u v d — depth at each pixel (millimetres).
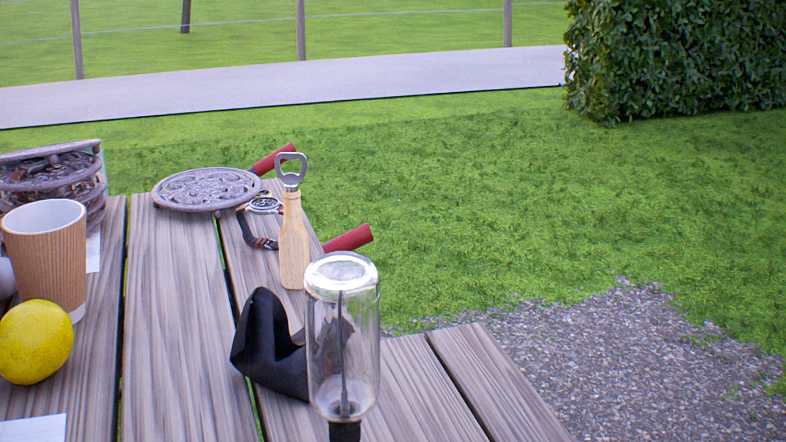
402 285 2691
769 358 2159
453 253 2924
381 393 738
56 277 818
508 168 3772
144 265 997
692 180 3612
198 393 736
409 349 1409
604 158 3936
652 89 4592
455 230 3123
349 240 1606
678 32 4557
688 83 4573
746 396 1995
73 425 679
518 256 2889
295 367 725
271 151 4097
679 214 3226
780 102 4831
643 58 4447
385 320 2469
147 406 713
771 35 4687
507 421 1202
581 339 2331
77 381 746
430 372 1338
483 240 3029
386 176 3723
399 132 4325
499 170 3784
